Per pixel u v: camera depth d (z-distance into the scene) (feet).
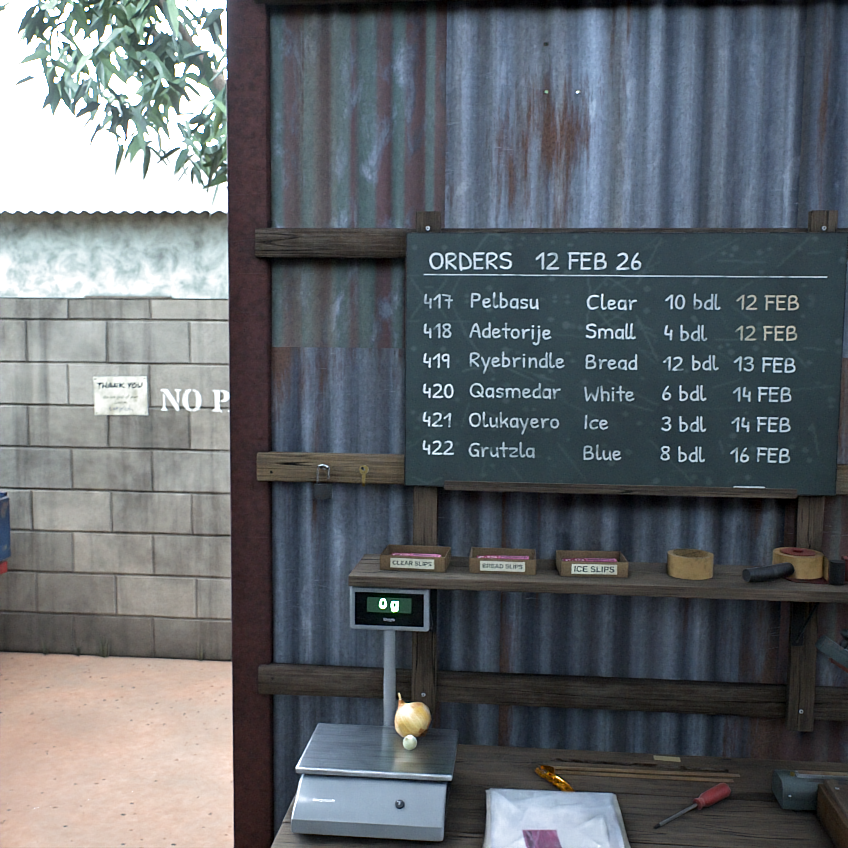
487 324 7.487
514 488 7.422
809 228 7.269
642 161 7.618
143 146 25.002
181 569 17.689
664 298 7.343
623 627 7.970
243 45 7.680
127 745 14.160
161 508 17.617
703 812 6.649
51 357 17.551
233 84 7.716
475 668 8.115
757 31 7.426
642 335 7.384
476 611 8.068
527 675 7.957
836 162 7.493
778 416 7.345
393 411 7.937
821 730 7.851
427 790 6.367
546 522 7.899
